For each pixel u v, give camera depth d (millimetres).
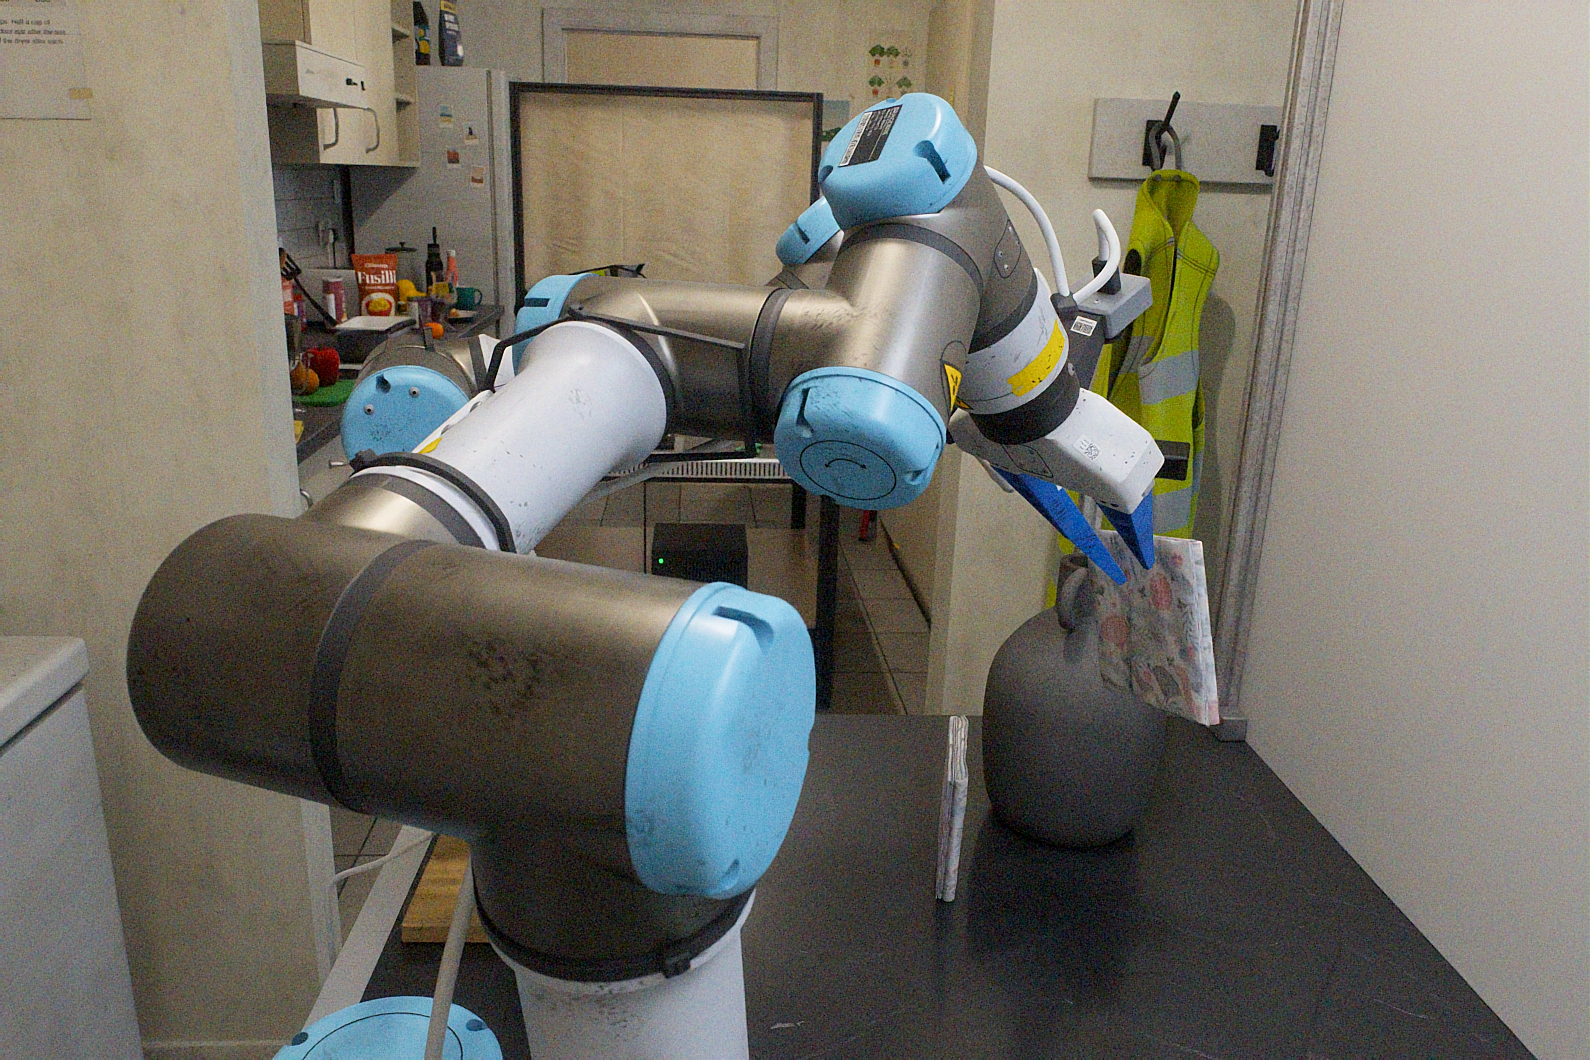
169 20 1429
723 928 302
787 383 446
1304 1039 790
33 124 1451
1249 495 1174
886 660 3694
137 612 306
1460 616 868
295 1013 1849
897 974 844
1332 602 1052
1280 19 1526
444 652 277
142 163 1474
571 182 3892
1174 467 1109
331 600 292
